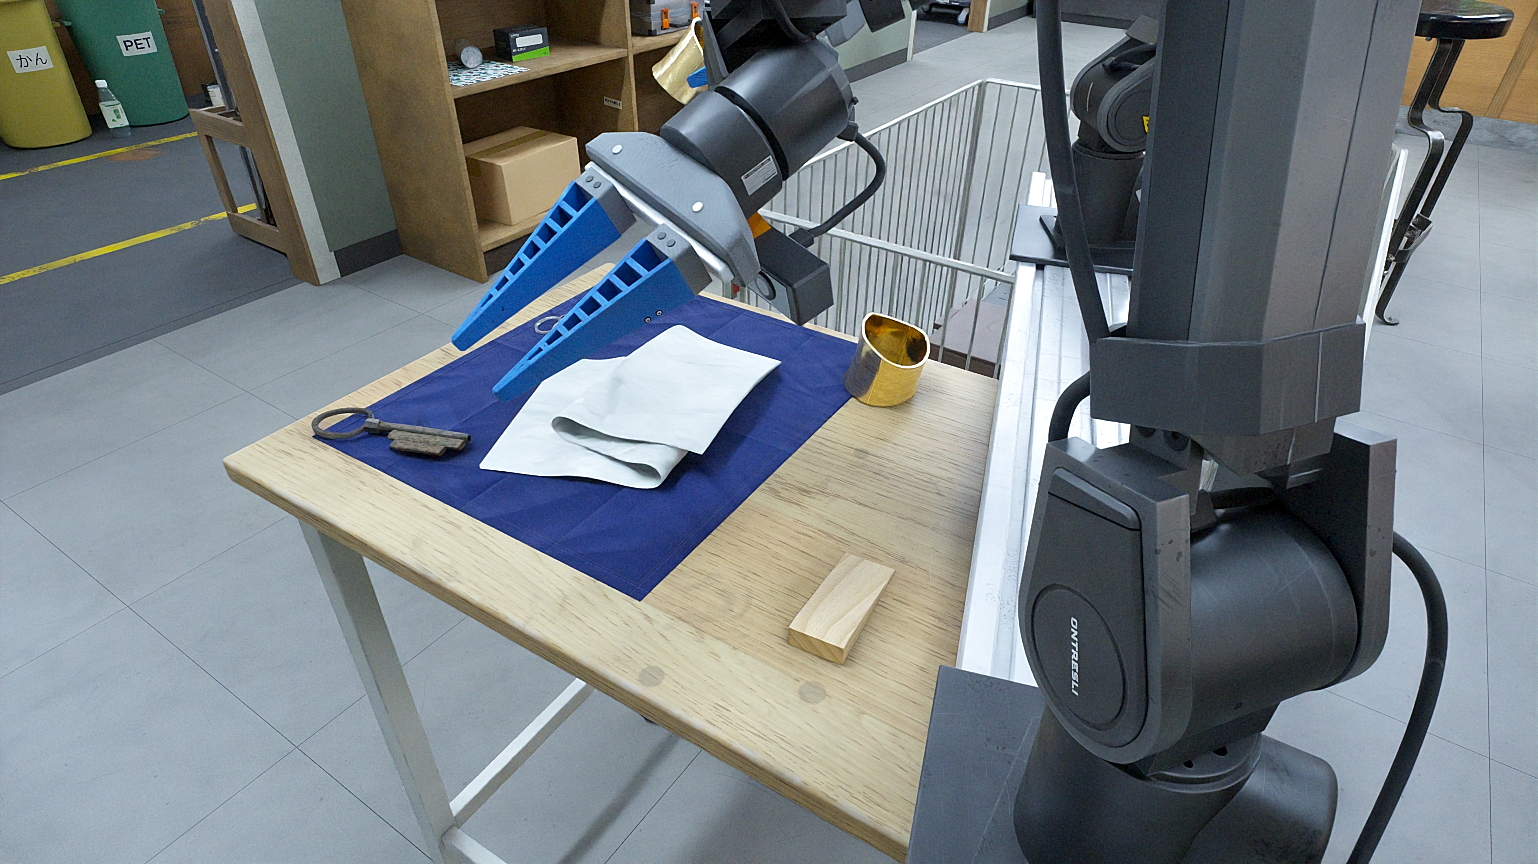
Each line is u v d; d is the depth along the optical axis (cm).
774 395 66.7
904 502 56.6
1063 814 28.9
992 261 251.3
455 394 65.8
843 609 47.3
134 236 251.3
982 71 450.3
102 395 183.1
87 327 206.8
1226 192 19.0
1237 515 25.5
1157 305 21.5
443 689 123.5
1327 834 25.6
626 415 60.7
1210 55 18.6
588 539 52.9
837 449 61.3
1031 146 344.5
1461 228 281.7
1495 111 352.6
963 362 114.0
